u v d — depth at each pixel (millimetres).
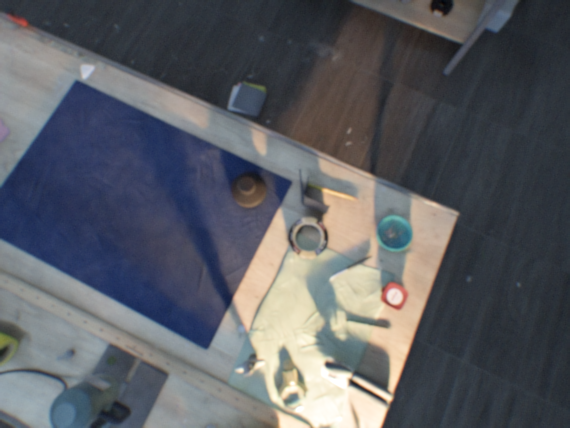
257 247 929
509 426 1626
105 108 1020
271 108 1989
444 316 1735
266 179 971
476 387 1663
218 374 867
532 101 1993
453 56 2059
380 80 2026
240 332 885
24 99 1036
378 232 918
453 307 1745
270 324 892
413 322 892
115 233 939
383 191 969
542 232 1826
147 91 1040
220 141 1004
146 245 931
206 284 908
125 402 845
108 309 902
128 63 2057
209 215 949
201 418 845
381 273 919
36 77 1052
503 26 2103
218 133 1010
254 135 1008
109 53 2073
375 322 892
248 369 734
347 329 888
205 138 1006
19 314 901
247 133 1009
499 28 2066
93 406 630
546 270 1783
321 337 884
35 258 932
